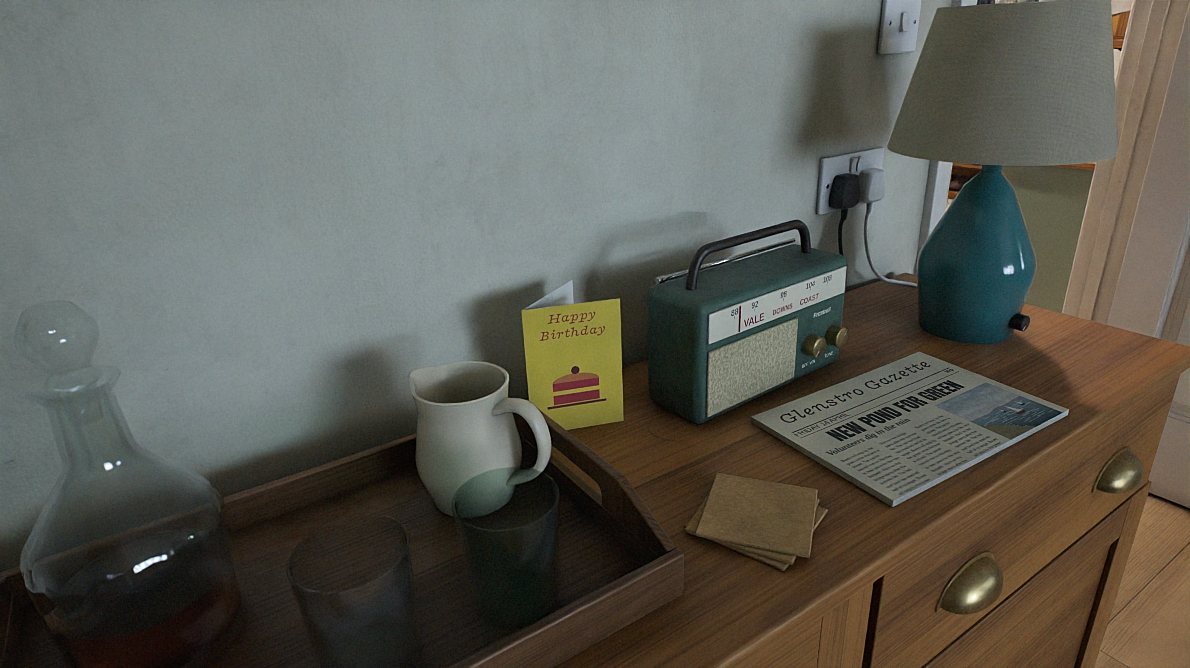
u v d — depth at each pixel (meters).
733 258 0.842
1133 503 0.967
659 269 0.940
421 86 0.694
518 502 0.655
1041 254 2.158
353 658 0.496
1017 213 0.907
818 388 0.853
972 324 0.939
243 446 0.701
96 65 0.549
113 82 0.558
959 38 0.820
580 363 0.760
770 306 0.787
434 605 0.540
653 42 0.829
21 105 0.532
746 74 0.923
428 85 0.697
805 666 0.569
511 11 0.722
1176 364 0.874
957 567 0.685
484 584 0.558
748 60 0.918
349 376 0.741
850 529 0.612
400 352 0.765
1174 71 1.630
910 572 0.628
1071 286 1.969
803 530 0.595
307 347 0.707
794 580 0.558
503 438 0.618
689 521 0.625
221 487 0.700
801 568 0.570
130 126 0.573
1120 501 0.929
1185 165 1.658
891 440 0.726
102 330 0.604
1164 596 1.570
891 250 1.229
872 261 1.207
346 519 0.642
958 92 0.821
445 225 0.751
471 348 0.814
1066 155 0.789
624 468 0.712
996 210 0.901
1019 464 0.691
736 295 0.754
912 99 0.887
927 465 0.683
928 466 0.681
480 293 0.799
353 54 0.651
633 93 0.835
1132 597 1.571
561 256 0.846
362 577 0.571
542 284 0.843
